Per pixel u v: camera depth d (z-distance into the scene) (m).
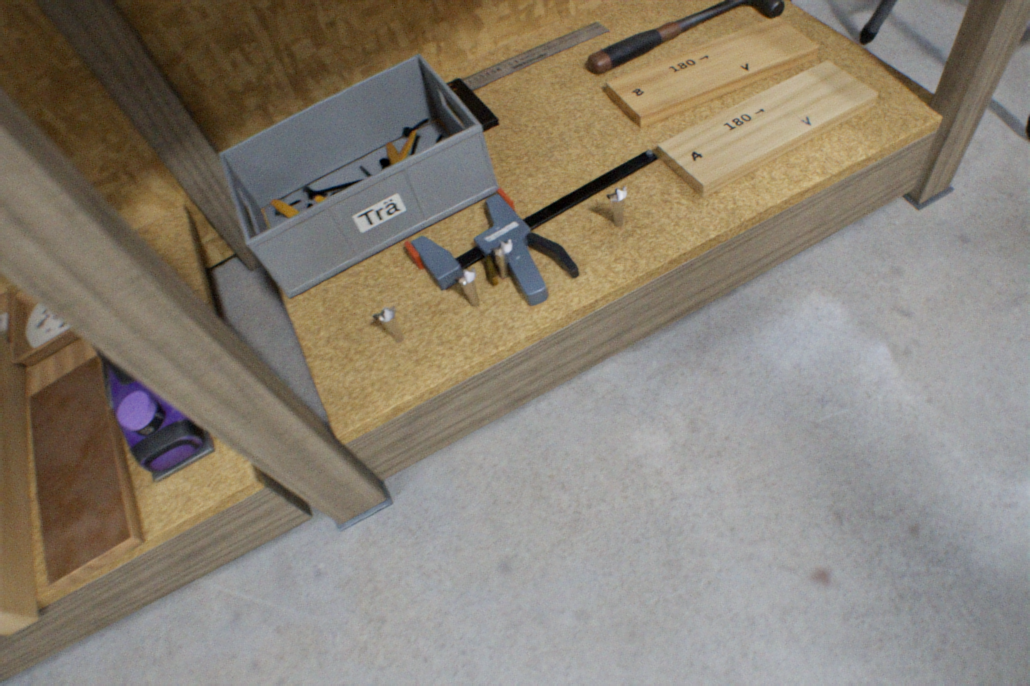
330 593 0.767
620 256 0.744
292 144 0.838
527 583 0.734
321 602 0.763
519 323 0.722
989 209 0.874
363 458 0.748
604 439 0.807
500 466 0.814
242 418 0.564
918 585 0.650
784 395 0.792
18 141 0.309
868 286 0.847
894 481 0.712
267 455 0.623
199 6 0.752
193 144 0.846
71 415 0.749
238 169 0.826
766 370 0.814
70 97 0.754
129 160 0.858
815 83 0.810
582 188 0.788
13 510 0.685
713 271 0.796
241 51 0.823
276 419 0.588
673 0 0.994
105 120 0.799
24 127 0.323
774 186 0.758
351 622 0.745
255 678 0.728
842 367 0.796
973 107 0.750
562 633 0.699
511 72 0.953
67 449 0.723
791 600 0.671
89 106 0.774
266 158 0.834
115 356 0.444
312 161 0.873
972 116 0.767
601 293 0.723
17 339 0.841
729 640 0.663
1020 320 0.779
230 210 0.955
